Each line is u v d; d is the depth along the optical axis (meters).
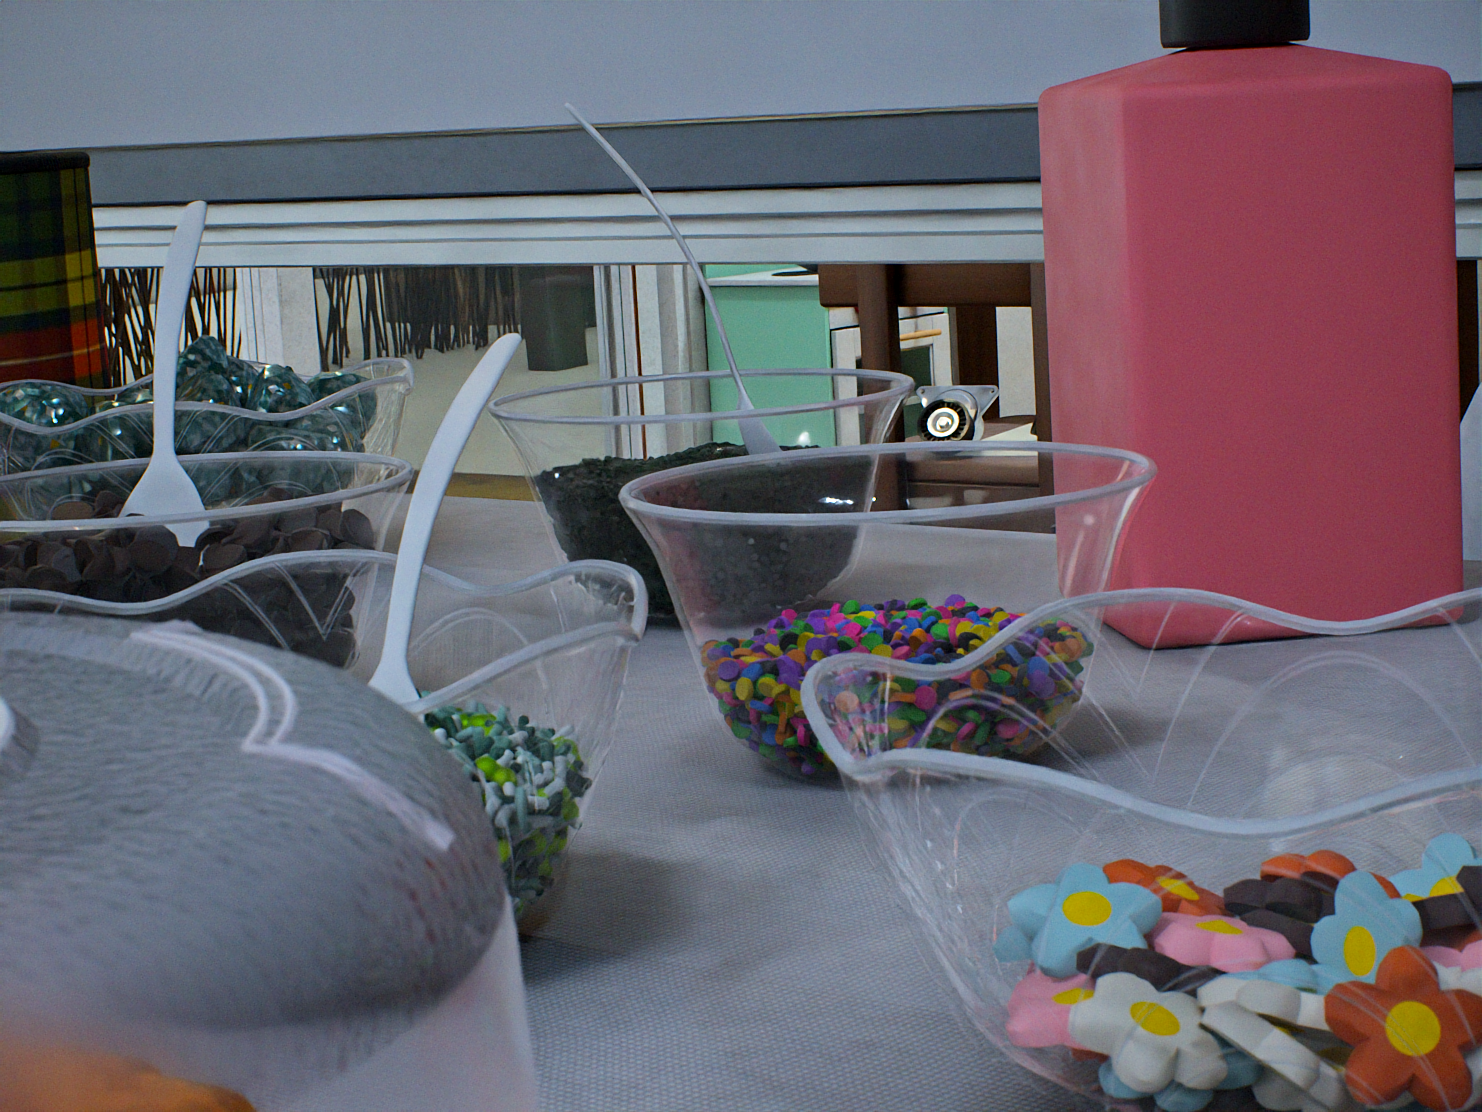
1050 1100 0.401
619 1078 0.420
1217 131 0.681
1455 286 0.696
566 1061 0.429
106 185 1.738
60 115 1.745
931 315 5.724
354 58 1.583
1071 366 0.736
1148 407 0.688
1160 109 0.679
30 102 1.761
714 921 0.496
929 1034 0.432
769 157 1.423
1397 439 0.698
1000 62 1.324
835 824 0.555
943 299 3.314
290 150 1.634
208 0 1.649
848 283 3.386
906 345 5.606
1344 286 0.691
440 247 1.586
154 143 1.696
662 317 5.620
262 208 1.671
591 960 0.478
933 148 1.361
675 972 0.469
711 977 0.465
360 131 1.588
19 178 0.950
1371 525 0.700
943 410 3.373
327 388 0.915
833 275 3.397
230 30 1.641
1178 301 0.686
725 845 0.545
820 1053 0.426
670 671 0.709
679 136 1.456
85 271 0.974
